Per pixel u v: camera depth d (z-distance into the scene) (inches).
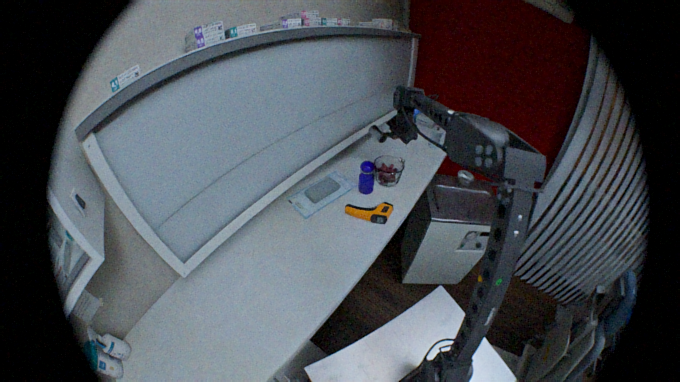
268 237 28.54
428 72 45.54
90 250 5.51
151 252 18.37
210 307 20.98
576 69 18.03
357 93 32.52
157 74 8.82
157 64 10.69
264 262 25.86
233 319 20.37
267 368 16.96
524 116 36.00
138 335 15.57
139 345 14.61
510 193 7.06
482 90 39.70
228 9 12.76
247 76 16.66
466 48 35.04
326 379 15.56
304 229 29.55
